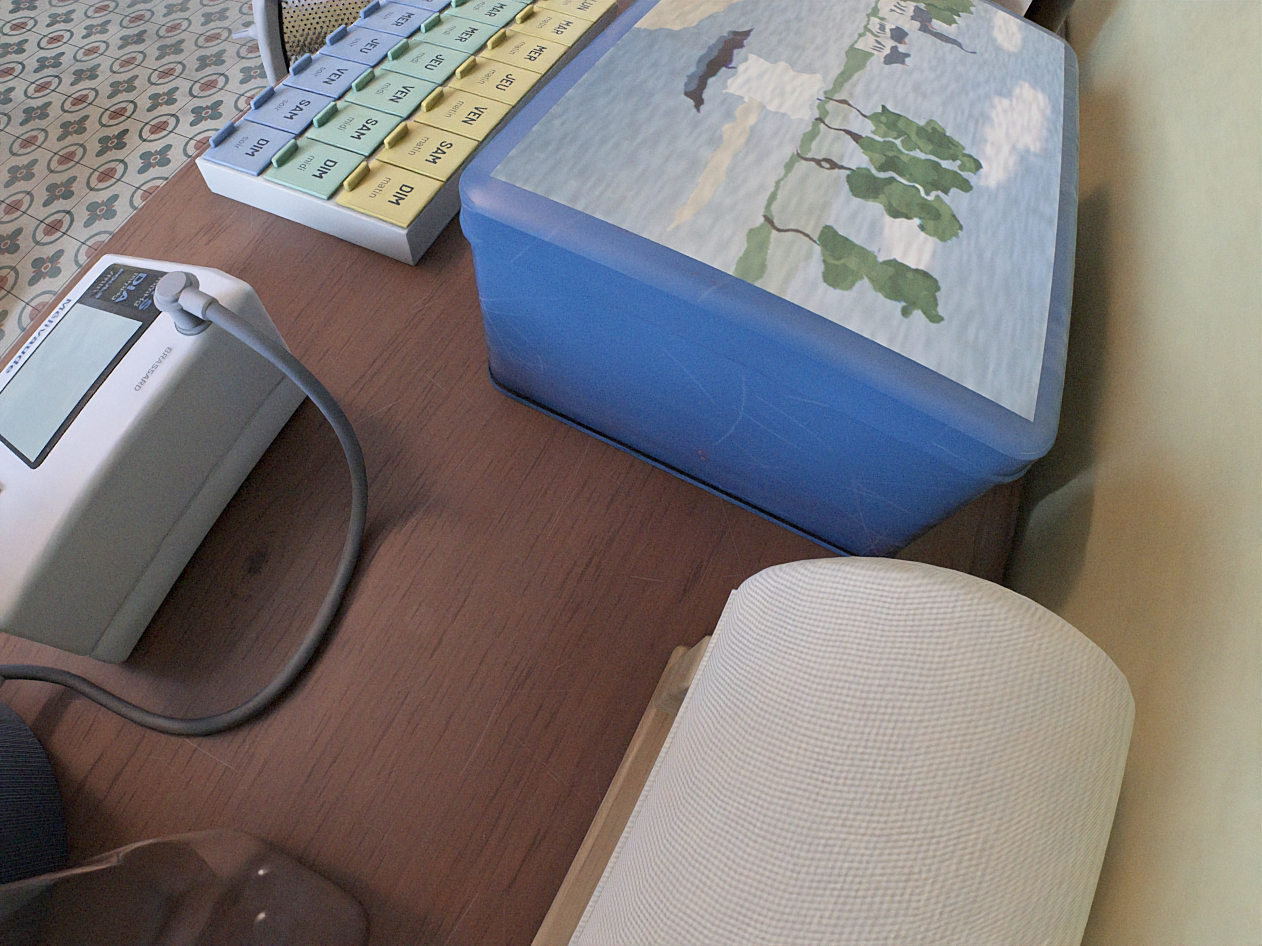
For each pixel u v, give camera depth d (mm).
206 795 194
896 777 90
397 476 247
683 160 187
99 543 173
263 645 217
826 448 198
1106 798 93
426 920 188
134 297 200
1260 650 124
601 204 176
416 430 256
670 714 211
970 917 79
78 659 205
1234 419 164
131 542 187
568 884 189
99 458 166
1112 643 183
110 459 168
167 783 194
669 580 242
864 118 206
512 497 249
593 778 212
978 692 93
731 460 230
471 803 205
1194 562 160
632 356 204
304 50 1183
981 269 183
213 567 226
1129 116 312
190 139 1486
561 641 229
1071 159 216
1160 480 192
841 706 99
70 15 1713
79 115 1511
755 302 168
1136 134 297
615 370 215
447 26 329
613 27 214
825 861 86
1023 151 212
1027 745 90
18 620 150
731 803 100
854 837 87
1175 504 179
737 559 248
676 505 254
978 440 162
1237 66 216
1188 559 164
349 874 191
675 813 107
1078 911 85
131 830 185
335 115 292
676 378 203
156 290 170
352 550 227
